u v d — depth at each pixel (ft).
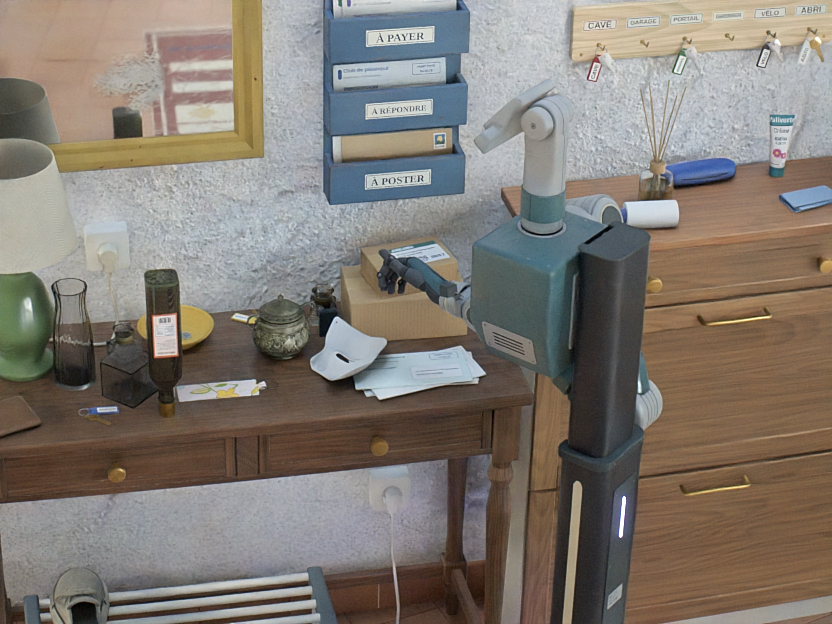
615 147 12.820
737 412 12.722
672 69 12.555
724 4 12.521
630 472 10.726
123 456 11.382
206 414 11.470
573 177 12.838
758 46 12.691
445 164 12.337
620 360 10.351
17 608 13.029
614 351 10.279
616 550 10.842
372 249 12.425
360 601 13.771
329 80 12.163
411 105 12.130
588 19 12.355
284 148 12.318
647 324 12.281
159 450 11.417
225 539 13.360
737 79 12.823
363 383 11.746
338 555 13.613
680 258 12.144
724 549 13.162
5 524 12.949
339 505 13.447
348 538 13.573
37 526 13.007
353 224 12.625
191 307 12.431
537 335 10.257
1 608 11.656
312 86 12.198
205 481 11.570
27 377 11.738
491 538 12.210
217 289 12.598
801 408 12.829
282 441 11.570
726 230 12.144
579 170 12.827
